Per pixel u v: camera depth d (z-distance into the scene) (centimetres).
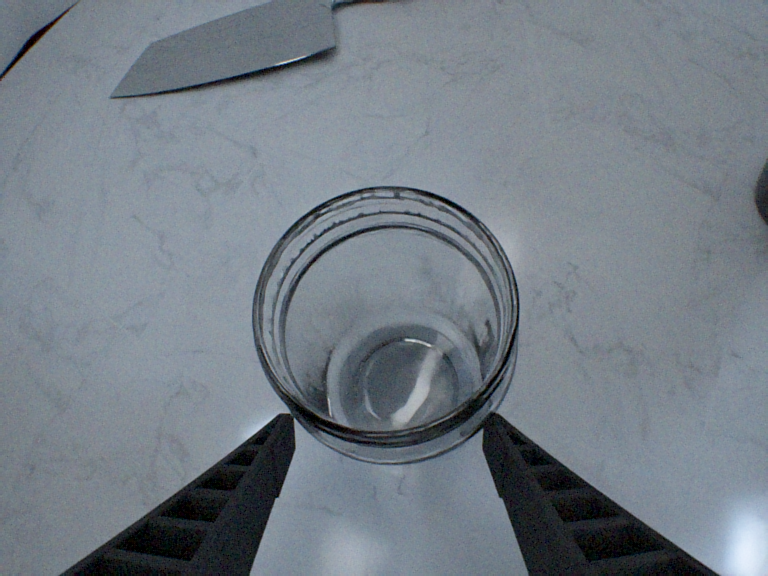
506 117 30.0
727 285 24.5
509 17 34.0
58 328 26.9
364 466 22.7
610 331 24.2
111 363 25.7
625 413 22.5
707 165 27.7
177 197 29.8
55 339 26.6
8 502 22.7
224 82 33.6
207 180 30.0
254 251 27.7
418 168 29.0
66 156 32.6
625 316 24.4
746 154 27.8
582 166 28.2
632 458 21.6
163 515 8.3
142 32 37.8
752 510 19.7
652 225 26.3
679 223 26.2
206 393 24.7
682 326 23.9
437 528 21.3
